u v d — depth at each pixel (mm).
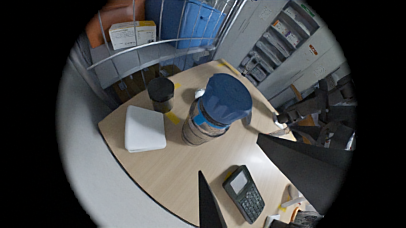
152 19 261
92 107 156
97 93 137
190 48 373
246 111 73
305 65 850
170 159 179
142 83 592
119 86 499
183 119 231
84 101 120
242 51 1398
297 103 152
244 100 79
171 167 172
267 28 918
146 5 207
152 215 91
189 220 130
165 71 673
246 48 1317
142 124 135
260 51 1498
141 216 72
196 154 206
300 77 1013
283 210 213
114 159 132
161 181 151
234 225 149
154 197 130
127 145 101
